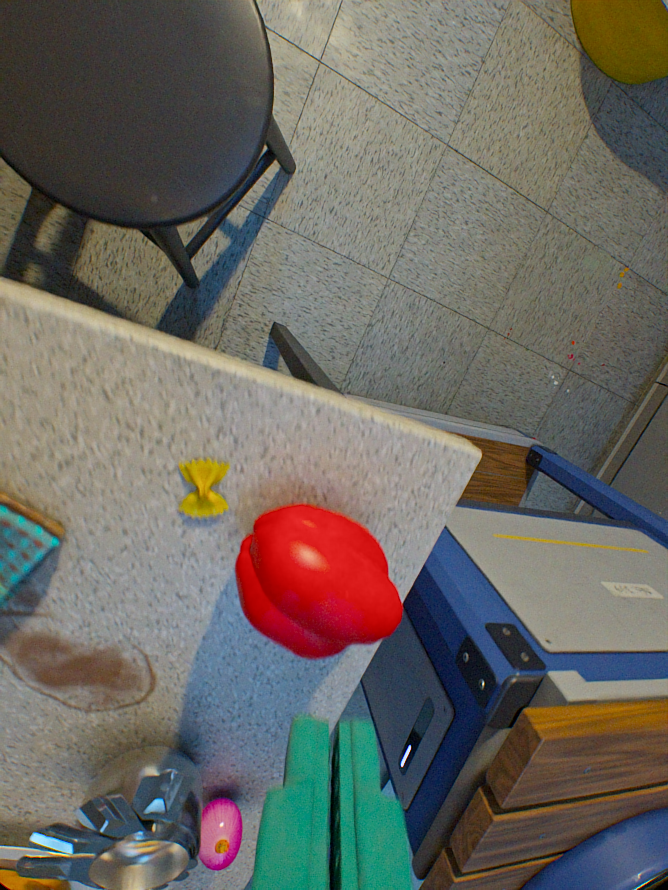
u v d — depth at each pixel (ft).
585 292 3.589
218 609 0.897
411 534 0.947
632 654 1.279
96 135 1.310
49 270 2.633
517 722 0.847
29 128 1.261
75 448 0.709
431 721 1.265
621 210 3.393
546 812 0.901
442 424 3.110
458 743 1.152
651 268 3.658
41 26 1.185
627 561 1.894
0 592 0.709
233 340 3.054
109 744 0.963
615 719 0.875
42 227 2.545
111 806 0.784
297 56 2.532
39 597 0.791
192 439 0.751
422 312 3.313
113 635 0.860
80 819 0.776
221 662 0.952
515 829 0.894
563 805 0.920
